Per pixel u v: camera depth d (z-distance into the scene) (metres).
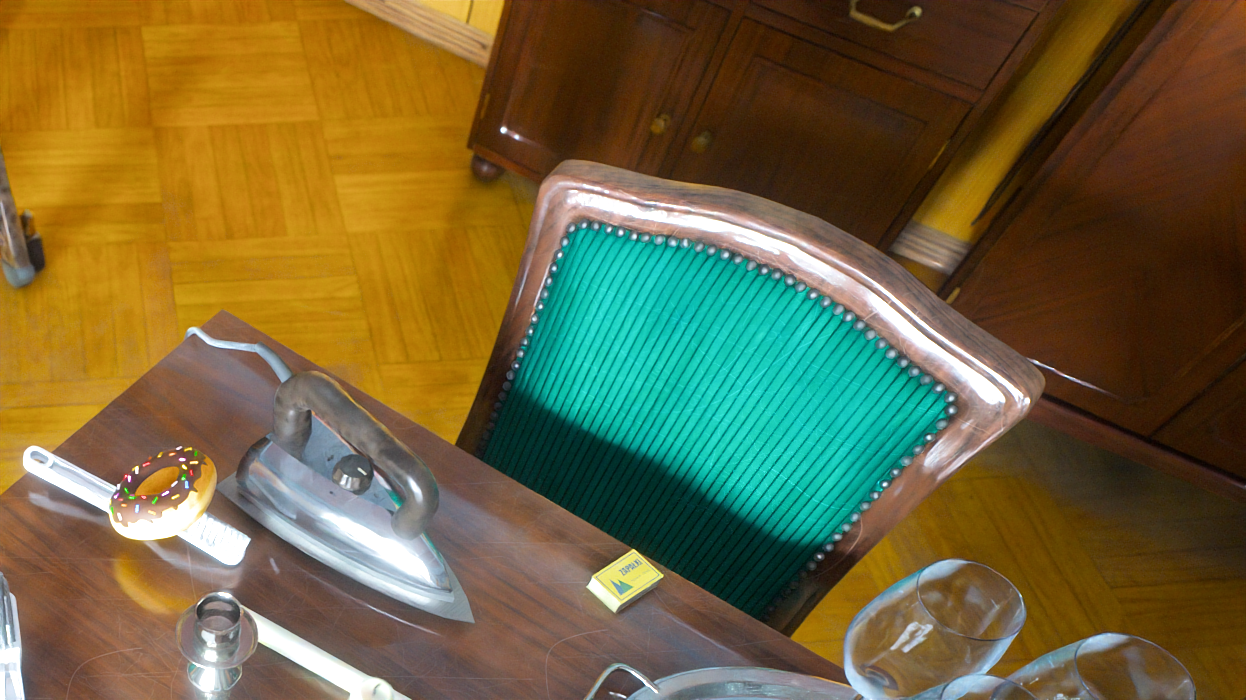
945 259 2.353
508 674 0.953
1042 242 1.765
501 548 1.020
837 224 2.057
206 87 2.634
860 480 1.003
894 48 1.837
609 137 2.213
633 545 1.179
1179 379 1.779
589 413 1.120
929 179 1.924
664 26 2.024
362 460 0.960
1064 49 2.042
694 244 0.995
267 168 2.496
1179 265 1.685
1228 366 1.732
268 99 2.618
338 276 2.329
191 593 0.986
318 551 0.994
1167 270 1.697
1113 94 1.622
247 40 2.729
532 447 1.180
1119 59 2.009
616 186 1.007
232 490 1.027
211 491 0.955
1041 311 1.828
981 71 1.789
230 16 2.776
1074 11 2.003
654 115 2.132
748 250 0.974
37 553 1.003
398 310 2.283
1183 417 1.810
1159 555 2.010
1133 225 1.685
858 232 2.047
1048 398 1.911
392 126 2.580
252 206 2.431
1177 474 1.874
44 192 2.435
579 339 1.080
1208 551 2.016
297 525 0.994
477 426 1.228
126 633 0.963
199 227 2.393
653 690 0.931
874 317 0.943
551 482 1.193
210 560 1.005
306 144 2.540
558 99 2.228
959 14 1.761
